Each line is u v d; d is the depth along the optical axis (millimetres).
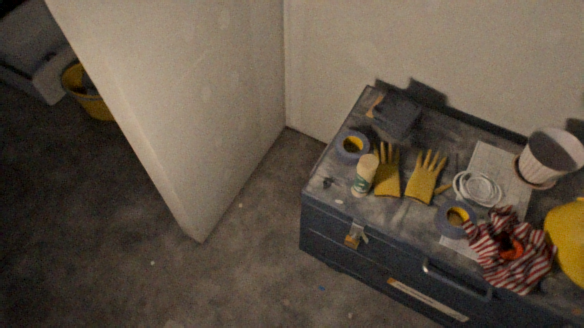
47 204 2261
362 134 1570
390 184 1482
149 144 1340
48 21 2967
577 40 1291
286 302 1983
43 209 2245
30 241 2147
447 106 1770
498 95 1596
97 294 2003
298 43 1932
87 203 2264
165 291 2011
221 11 1380
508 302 1352
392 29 1607
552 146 1476
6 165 2394
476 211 1451
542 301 1288
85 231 2177
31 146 2465
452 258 1361
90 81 2423
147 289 2016
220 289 2016
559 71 1398
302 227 1773
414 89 1790
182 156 1562
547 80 1445
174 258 2099
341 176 1527
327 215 1544
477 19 1402
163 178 1563
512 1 1299
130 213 2232
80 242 2145
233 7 1437
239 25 1526
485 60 1507
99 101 2388
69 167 2387
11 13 2724
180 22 1212
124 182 2334
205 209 1980
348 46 1790
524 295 1298
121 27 1017
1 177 2352
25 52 2832
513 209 1455
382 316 1949
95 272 2061
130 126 1298
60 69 2555
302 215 1668
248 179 2345
